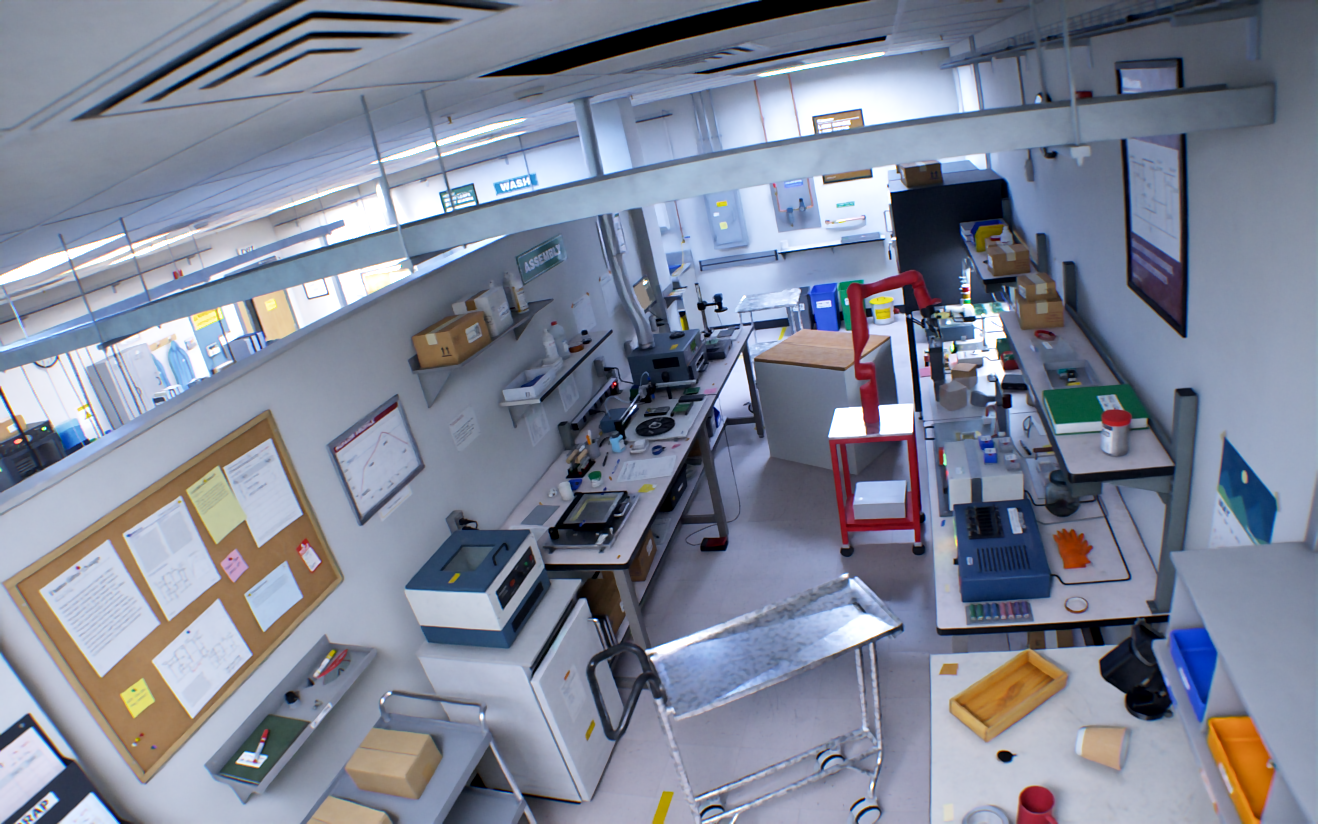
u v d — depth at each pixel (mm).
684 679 2212
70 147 1010
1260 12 1109
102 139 1043
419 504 2886
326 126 1992
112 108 839
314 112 1636
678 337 4736
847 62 6887
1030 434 3105
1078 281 2932
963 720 1787
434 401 3045
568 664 2778
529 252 3923
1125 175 2039
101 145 1084
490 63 1735
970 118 1300
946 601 2265
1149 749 1540
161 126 1126
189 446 1885
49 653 1414
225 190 2956
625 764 3037
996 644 3173
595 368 4621
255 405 2137
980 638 3238
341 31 879
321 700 2068
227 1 634
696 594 4101
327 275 1867
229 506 1990
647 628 3909
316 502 2353
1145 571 2115
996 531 2367
